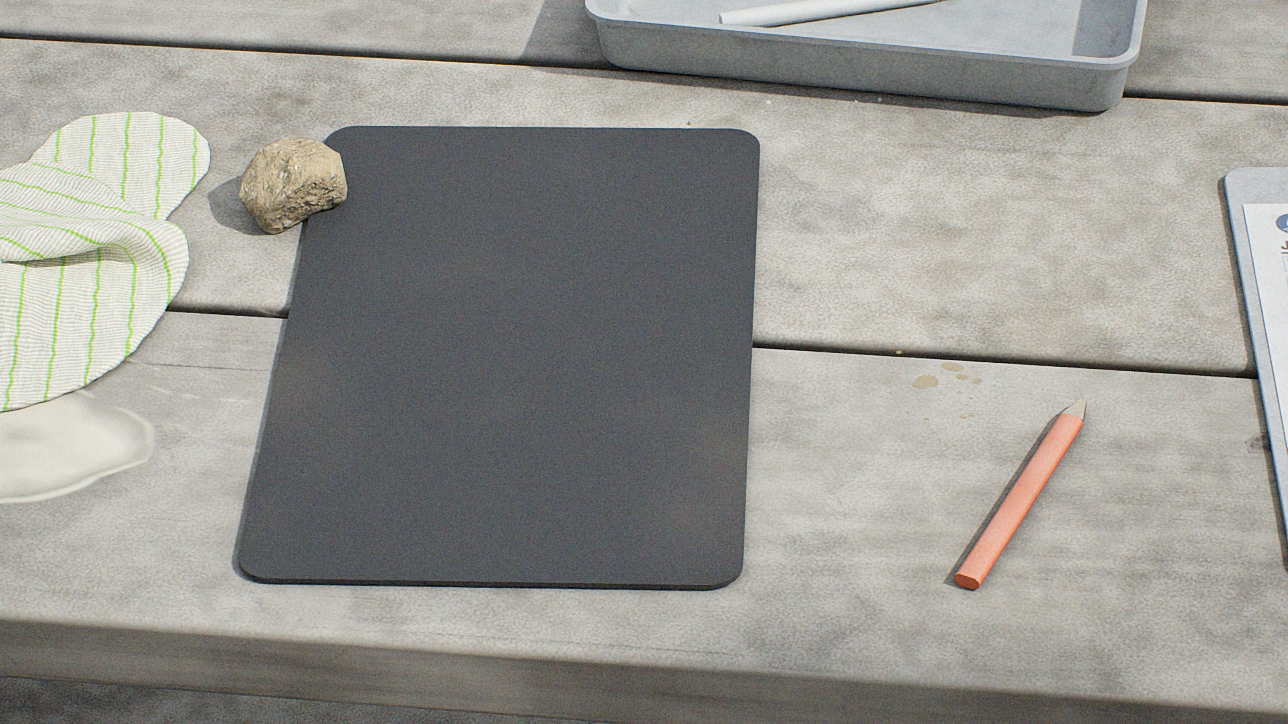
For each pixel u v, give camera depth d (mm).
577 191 1790
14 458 1640
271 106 1865
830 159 1813
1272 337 1679
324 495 1609
